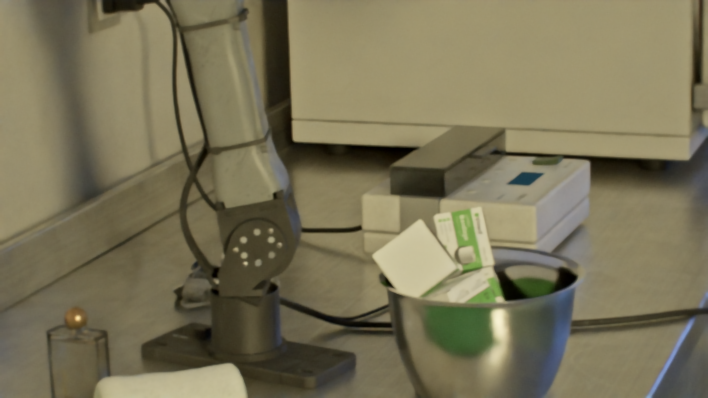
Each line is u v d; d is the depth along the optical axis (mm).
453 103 2351
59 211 2035
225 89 1557
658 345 1652
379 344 1677
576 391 1542
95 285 1885
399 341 1516
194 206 2197
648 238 2003
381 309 1771
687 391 1841
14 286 1822
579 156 2402
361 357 1643
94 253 1980
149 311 1793
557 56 2292
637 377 1571
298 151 2476
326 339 1695
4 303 1805
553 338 1490
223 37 1547
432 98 2359
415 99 2367
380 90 2380
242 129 1565
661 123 2269
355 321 1722
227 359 1609
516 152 2435
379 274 1532
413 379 1522
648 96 2266
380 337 1696
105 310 1800
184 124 2332
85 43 2070
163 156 2279
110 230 2013
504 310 1456
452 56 2337
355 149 2479
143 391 1416
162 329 1737
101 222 1992
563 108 2305
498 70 2321
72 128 2052
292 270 1920
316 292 1841
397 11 2347
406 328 1496
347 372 1605
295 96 2421
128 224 2054
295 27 2398
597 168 2333
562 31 2282
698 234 2013
